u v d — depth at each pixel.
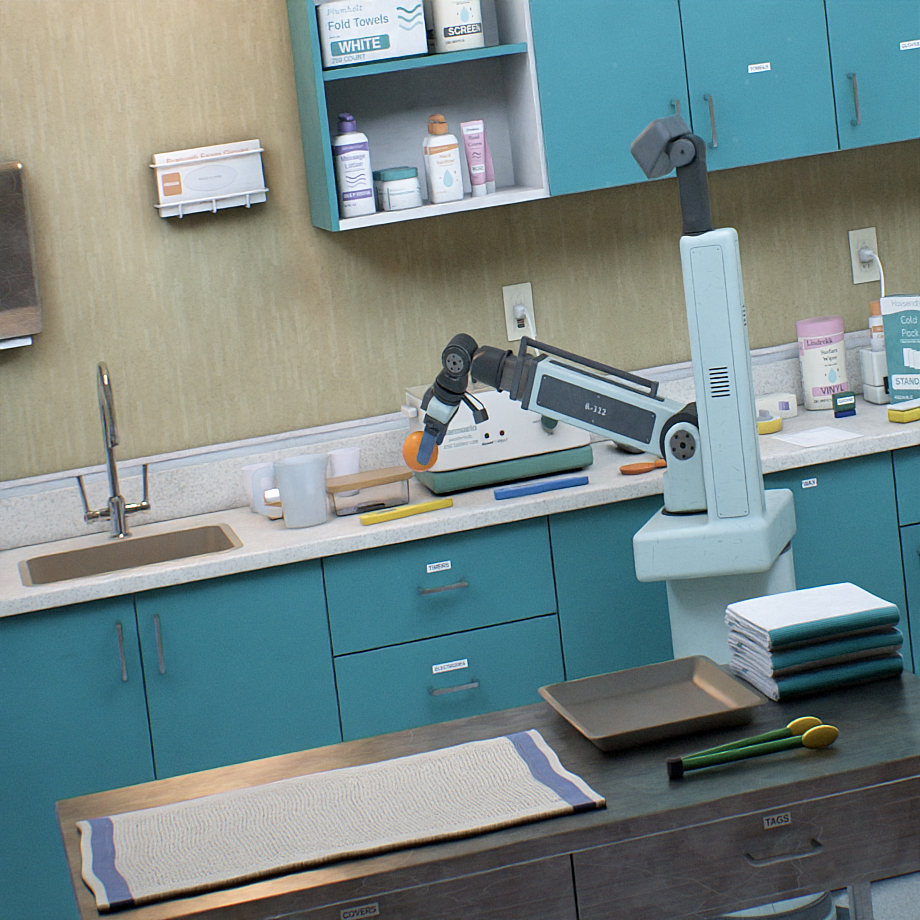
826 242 6.723
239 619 5.776
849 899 4.466
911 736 3.871
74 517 6.249
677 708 4.188
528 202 6.530
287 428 6.407
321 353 6.420
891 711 4.014
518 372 5.761
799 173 6.698
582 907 3.694
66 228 6.260
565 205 6.553
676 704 4.212
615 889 3.705
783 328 6.704
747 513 5.496
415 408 6.153
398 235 6.454
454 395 5.834
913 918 5.970
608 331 6.593
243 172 6.281
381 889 3.594
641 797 3.762
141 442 6.323
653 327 6.621
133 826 3.945
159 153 6.306
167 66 6.302
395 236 6.453
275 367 6.394
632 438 5.707
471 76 6.473
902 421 6.202
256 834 3.818
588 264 6.574
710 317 5.475
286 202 6.385
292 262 6.394
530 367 5.745
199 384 6.351
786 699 4.149
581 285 6.571
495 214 6.511
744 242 6.670
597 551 5.967
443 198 6.189
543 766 3.948
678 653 5.694
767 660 4.172
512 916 3.670
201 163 6.257
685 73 6.274
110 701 5.715
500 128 6.496
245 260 6.366
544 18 6.185
